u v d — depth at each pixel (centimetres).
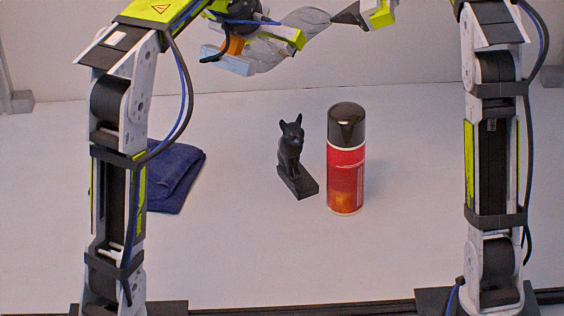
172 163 152.6
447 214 145.1
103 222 112.5
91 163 107.9
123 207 111.9
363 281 133.8
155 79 173.1
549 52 172.2
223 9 119.0
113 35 102.1
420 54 171.6
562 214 143.8
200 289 133.6
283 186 152.2
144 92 102.7
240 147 161.3
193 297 132.3
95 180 108.5
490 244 113.1
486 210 115.0
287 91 175.2
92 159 107.6
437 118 166.4
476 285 112.3
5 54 167.6
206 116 169.4
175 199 147.7
